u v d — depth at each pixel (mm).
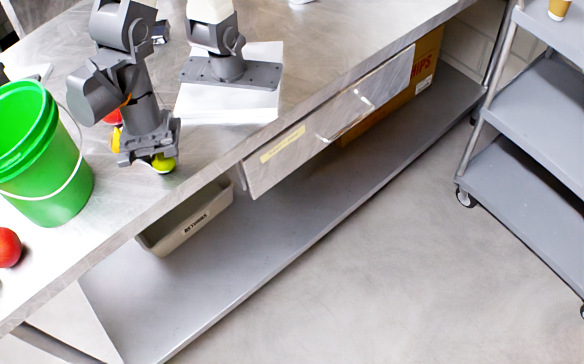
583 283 1286
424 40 1418
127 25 494
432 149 1823
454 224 1622
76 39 974
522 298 1435
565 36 912
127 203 695
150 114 593
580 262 1329
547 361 1296
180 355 1420
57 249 655
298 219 1399
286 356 1401
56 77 899
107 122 758
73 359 875
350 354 1389
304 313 1479
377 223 1651
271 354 1408
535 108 1255
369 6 943
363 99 921
